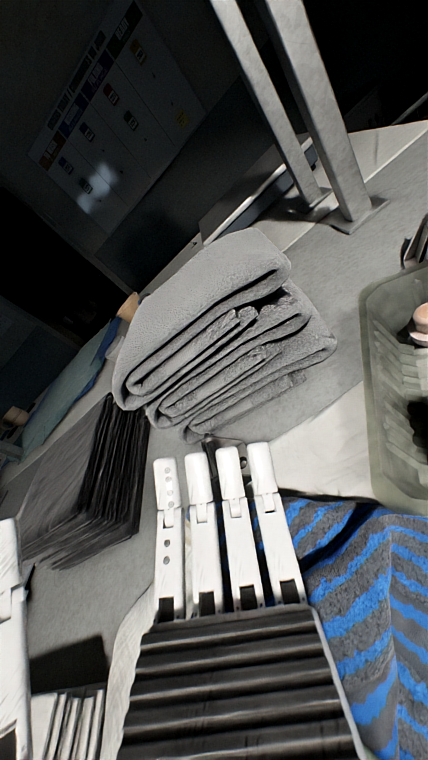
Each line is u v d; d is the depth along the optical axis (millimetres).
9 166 1949
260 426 285
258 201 649
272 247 240
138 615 221
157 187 2114
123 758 77
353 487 191
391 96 1890
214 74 1742
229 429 315
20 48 1600
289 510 179
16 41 1581
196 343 238
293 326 244
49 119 1798
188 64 1703
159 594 126
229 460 154
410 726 109
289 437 251
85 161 1958
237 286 207
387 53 1752
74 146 1898
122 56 1647
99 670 249
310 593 134
